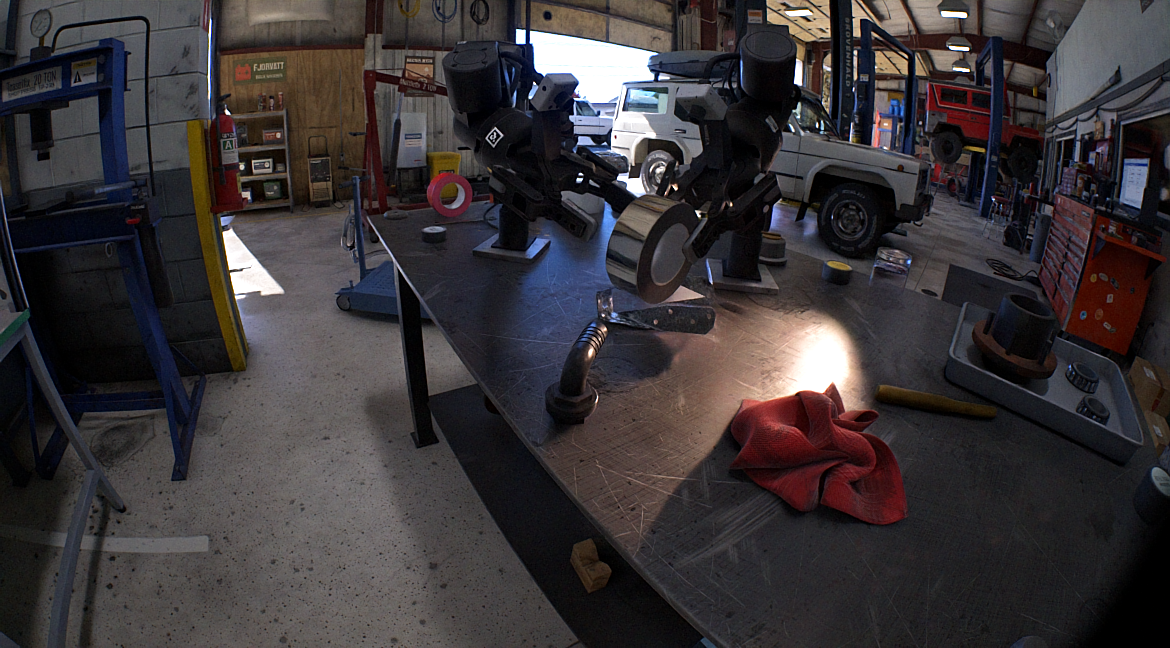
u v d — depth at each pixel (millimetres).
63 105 799
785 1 7695
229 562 685
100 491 699
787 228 4247
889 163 2701
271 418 1343
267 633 514
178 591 520
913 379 351
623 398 418
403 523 974
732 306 627
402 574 795
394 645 575
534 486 949
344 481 1106
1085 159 1739
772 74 324
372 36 4813
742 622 149
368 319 2242
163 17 1142
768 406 309
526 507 877
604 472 314
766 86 338
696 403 398
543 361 496
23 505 428
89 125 1064
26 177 912
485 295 686
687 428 361
